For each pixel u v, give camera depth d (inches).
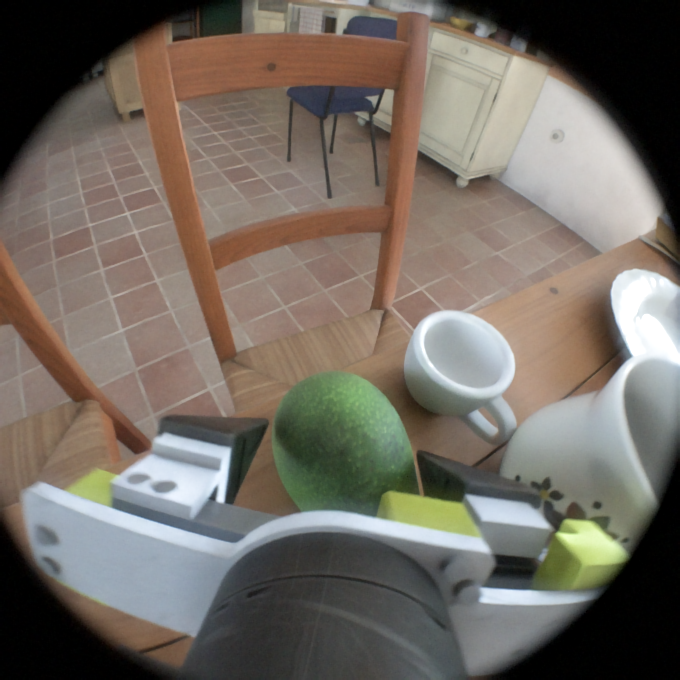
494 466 7.97
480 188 81.62
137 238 57.11
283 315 49.57
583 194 69.61
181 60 11.98
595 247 72.45
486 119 65.23
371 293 54.20
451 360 9.01
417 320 51.66
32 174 69.91
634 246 15.79
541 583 3.11
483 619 2.50
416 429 8.38
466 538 2.59
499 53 54.81
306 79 15.59
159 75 11.73
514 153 79.36
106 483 3.54
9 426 18.75
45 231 56.62
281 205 66.86
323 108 60.05
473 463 8.00
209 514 3.09
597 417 4.60
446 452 8.09
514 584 3.28
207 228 60.23
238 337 46.37
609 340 11.09
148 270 52.49
